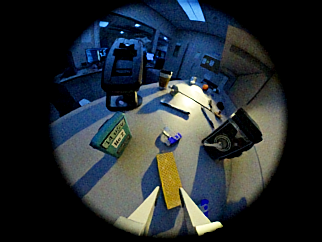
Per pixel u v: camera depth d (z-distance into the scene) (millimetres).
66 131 84
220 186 107
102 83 76
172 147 162
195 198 87
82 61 708
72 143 80
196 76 2670
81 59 678
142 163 119
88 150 92
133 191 79
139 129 171
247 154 123
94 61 873
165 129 182
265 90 144
